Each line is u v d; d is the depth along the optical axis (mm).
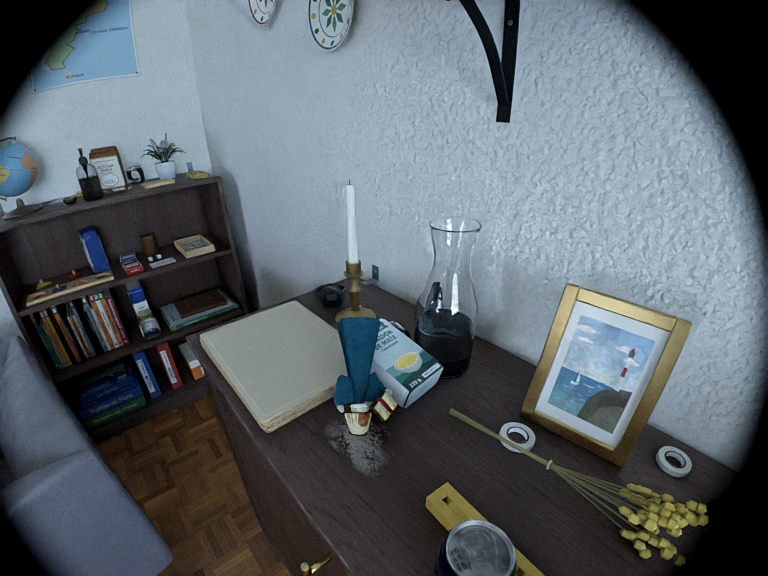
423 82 617
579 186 481
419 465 452
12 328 1348
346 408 542
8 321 1328
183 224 1642
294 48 864
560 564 334
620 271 475
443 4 527
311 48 814
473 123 573
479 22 423
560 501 396
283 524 674
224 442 1494
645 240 436
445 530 377
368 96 732
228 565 1057
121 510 648
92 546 605
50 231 1300
